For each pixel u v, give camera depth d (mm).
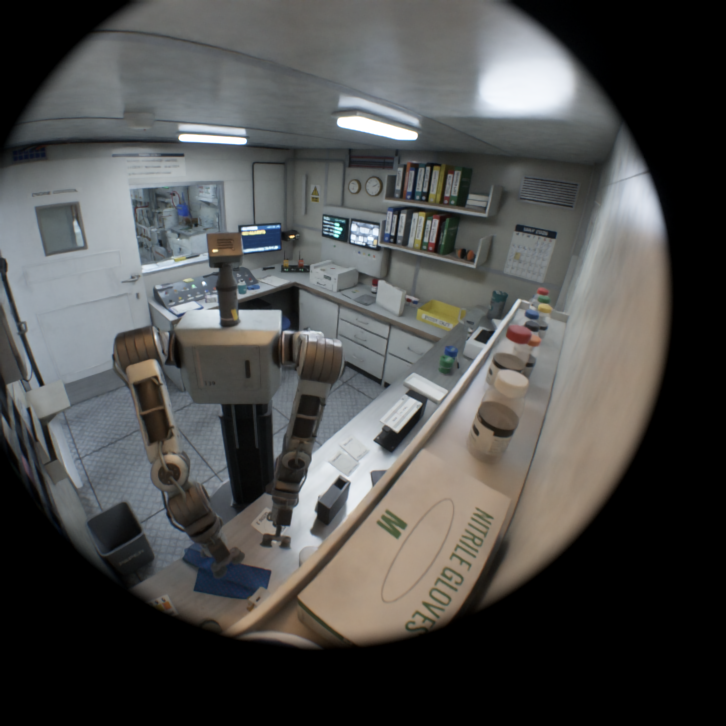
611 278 364
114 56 443
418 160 2571
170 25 352
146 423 579
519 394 407
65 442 2034
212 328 934
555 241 2041
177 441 572
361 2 300
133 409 2437
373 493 379
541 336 798
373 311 2686
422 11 306
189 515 534
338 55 482
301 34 401
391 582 252
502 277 2367
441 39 379
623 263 307
